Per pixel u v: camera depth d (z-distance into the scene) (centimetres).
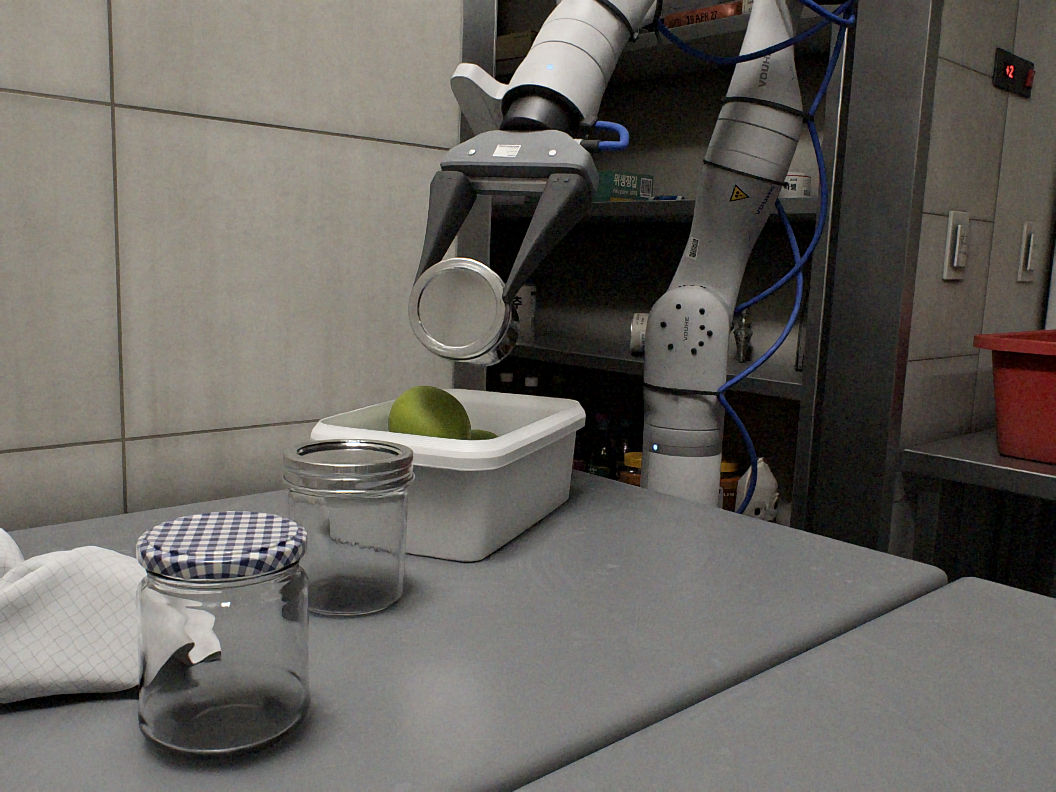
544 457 70.2
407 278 87.5
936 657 49.1
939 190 158.3
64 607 41.2
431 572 59.3
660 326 102.9
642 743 39.2
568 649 48.4
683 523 72.6
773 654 49.8
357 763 36.8
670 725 40.8
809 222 196.6
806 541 69.1
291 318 80.0
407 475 52.1
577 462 219.4
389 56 82.9
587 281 245.7
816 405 170.1
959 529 184.6
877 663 48.1
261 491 80.4
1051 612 56.3
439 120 87.4
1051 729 41.7
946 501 161.8
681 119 219.1
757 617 53.7
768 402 207.5
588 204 68.8
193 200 72.9
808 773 37.3
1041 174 187.4
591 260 244.1
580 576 59.6
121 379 71.1
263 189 76.6
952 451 159.3
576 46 73.5
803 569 62.6
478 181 72.6
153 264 71.5
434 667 45.7
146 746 37.5
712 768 37.4
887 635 51.8
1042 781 37.4
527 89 76.4
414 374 89.6
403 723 40.1
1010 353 152.3
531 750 38.6
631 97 229.8
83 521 67.3
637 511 75.6
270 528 38.3
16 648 39.8
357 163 82.2
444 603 54.1
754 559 64.4
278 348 79.5
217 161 73.7
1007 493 199.4
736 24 175.9
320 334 82.1
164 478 74.4
